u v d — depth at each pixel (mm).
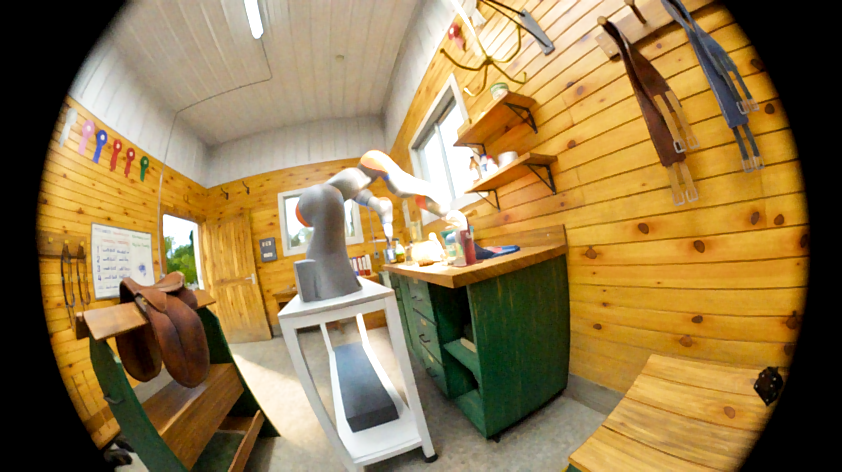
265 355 2114
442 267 950
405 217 3364
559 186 853
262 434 780
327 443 833
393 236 3657
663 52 194
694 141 245
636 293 555
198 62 968
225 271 2557
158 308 381
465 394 1077
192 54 806
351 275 787
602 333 708
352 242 3421
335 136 3411
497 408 728
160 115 1054
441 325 1063
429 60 1630
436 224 2293
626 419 257
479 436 816
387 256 3351
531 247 1040
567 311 875
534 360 796
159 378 849
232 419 702
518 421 766
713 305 239
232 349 2247
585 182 719
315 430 936
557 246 839
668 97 242
